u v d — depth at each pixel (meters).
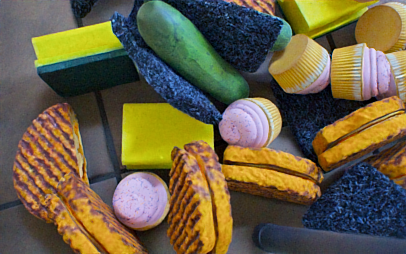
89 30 0.363
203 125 0.369
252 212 0.397
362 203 0.344
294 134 0.409
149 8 0.295
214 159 0.327
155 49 0.311
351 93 0.365
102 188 0.397
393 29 0.385
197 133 0.367
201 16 0.317
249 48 0.341
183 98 0.294
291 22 0.430
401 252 0.150
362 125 0.333
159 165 0.388
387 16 0.387
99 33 0.365
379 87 0.355
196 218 0.307
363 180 0.333
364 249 0.176
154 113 0.370
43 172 0.361
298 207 0.399
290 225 0.395
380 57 0.351
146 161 0.361
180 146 0.364
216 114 0.342
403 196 0.336
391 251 0.156
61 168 0.363
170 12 0.297
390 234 0.355
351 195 0.340
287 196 0.366
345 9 0.400
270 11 0.403
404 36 0.386
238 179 0.338
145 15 0.294
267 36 0.318
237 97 0.383
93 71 0.372
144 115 0.369
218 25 0.322
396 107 0.344
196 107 0.313
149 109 0.371
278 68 0.373
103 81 0.400
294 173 0.349
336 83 0.365
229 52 0.358
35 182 0.358
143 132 0.366
